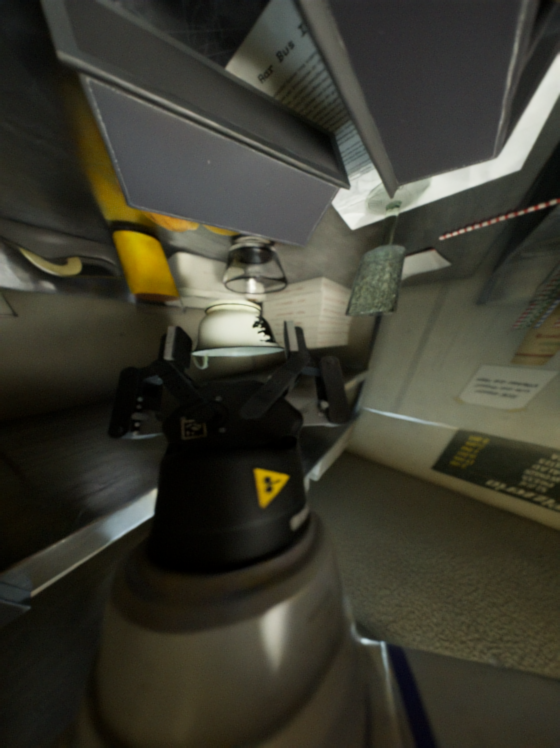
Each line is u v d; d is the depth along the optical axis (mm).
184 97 100
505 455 709
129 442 272
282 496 71
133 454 243
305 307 598
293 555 63
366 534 710
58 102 129
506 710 57
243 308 126
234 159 126
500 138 106
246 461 69
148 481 197
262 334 127
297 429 99
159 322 514
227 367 747
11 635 271
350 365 934
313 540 74
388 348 795
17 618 288
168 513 65
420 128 105
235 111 113
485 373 643
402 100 93
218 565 56
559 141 162
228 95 113
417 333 711
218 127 108
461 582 569
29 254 283
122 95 94
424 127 104
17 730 205
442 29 70
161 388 130
